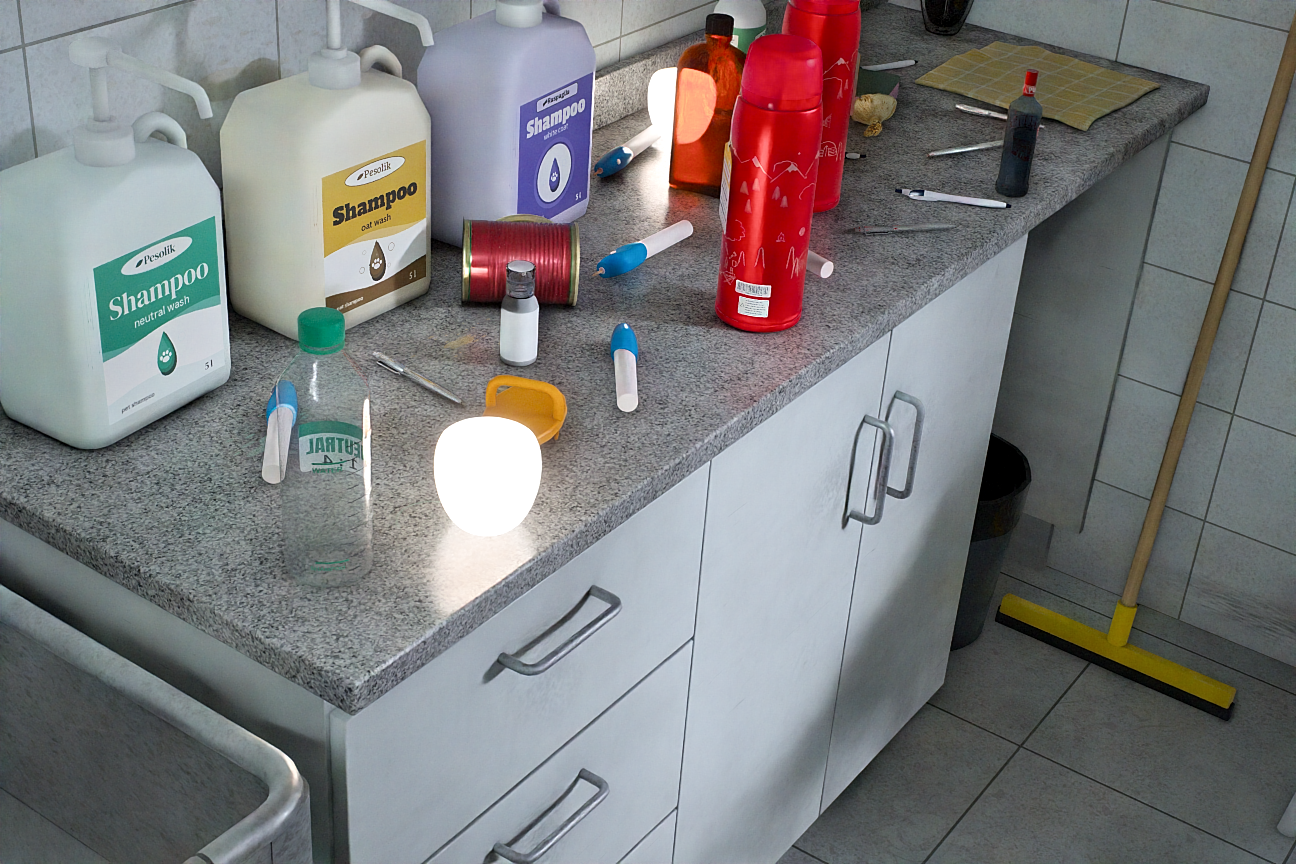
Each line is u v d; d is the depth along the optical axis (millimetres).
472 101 1844
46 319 1483
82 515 1459
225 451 1558
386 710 1382
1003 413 2995
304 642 1334
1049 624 2875
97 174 1474
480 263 1777
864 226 2045
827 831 2487
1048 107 2450
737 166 1746
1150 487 2911
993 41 2700
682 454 1604
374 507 1497
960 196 2143
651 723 1796
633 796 1821
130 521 1456
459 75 1843
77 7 1575
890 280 1947
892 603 2279
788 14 1998
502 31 1860
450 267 1904
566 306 1842
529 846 1665
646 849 1896
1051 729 2711
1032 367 2927
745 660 1942
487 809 1579
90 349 1491
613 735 1733
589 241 1984
